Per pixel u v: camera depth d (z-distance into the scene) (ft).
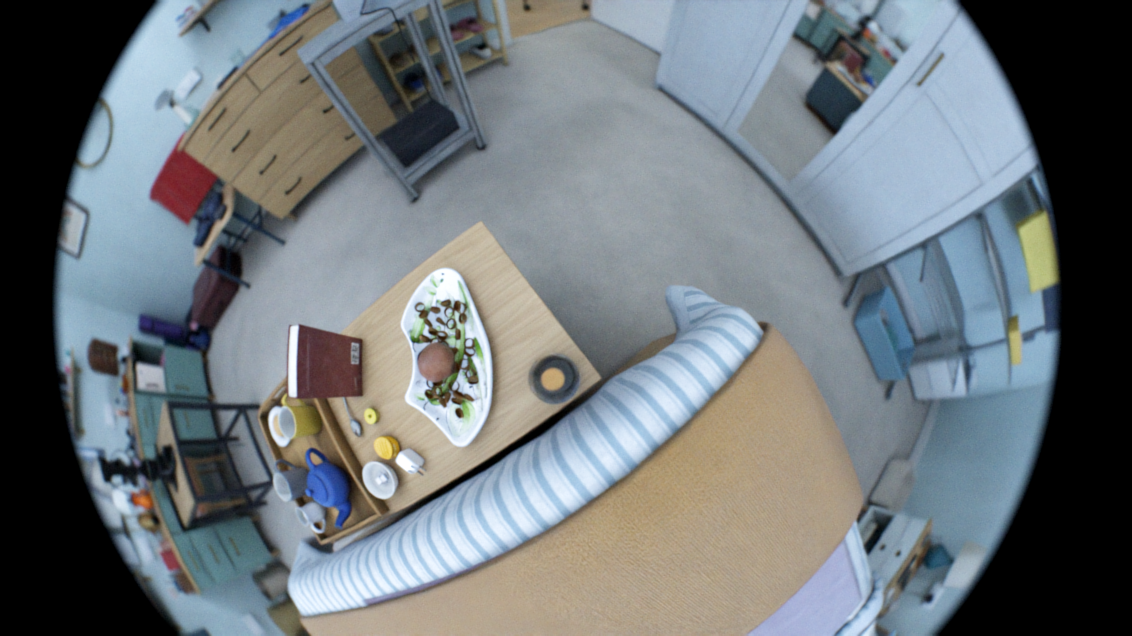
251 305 3.634
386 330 1.935
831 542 0.871
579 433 1.382
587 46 4.834
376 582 1.007
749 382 1.193
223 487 2.617
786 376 1.190
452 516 1.241
